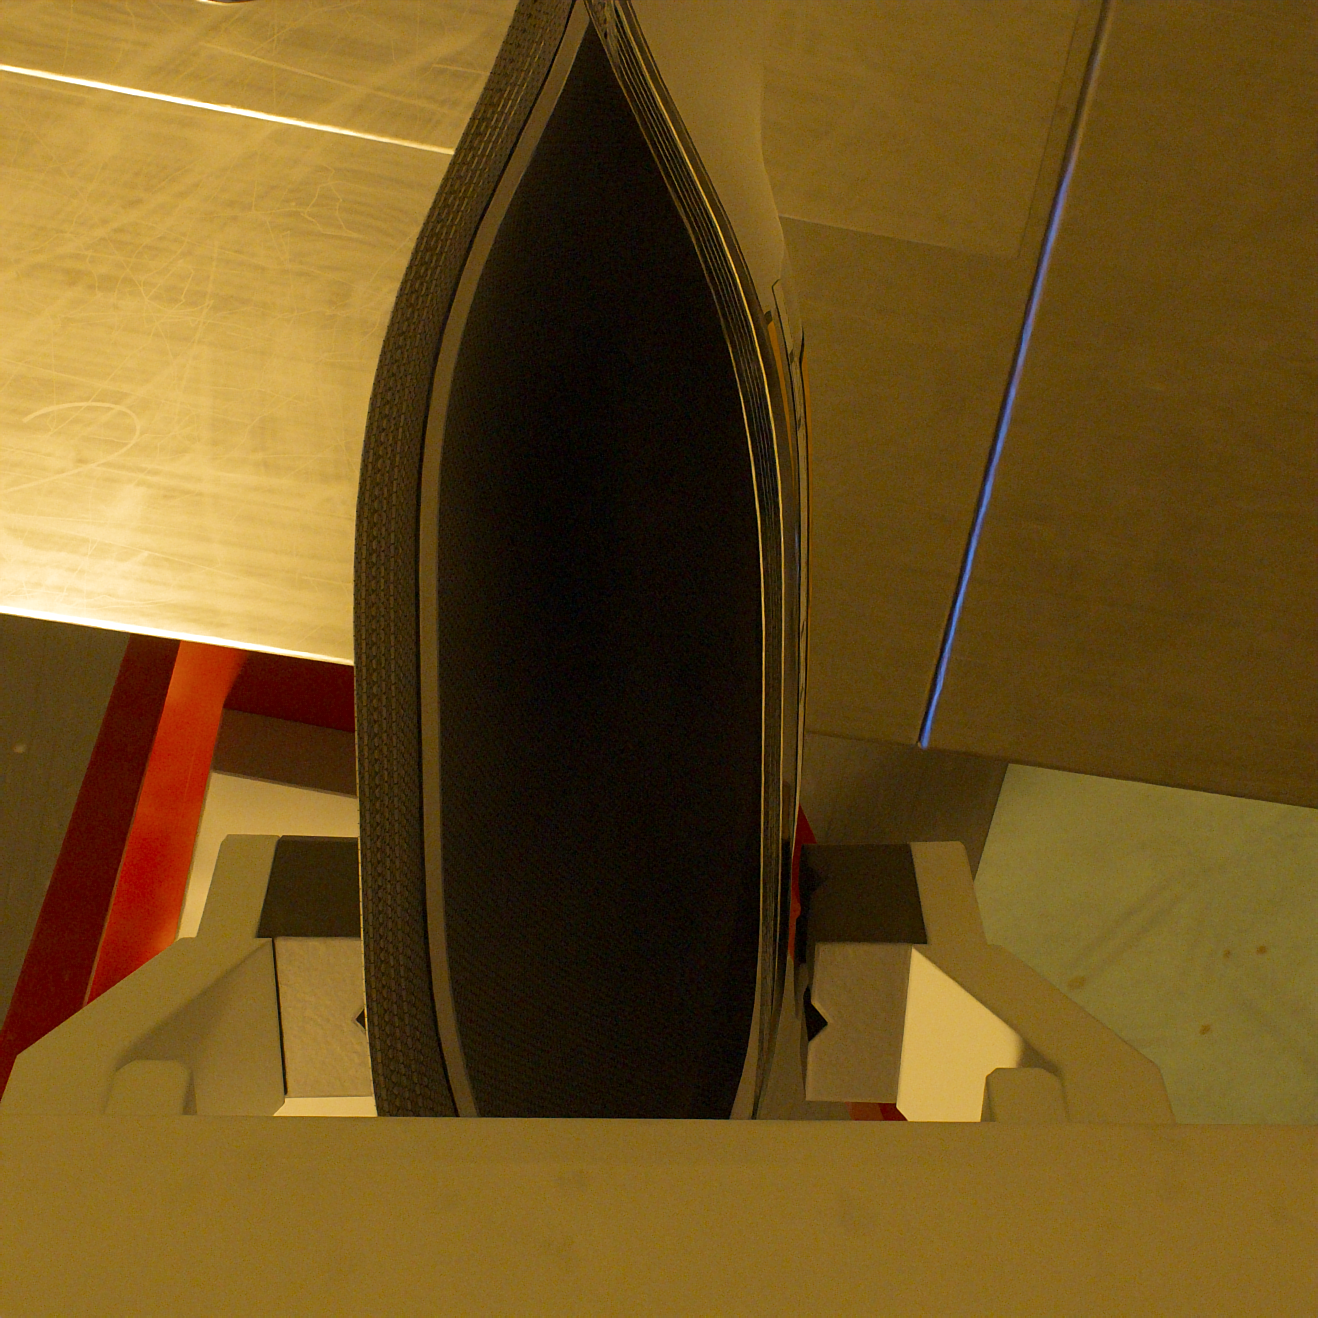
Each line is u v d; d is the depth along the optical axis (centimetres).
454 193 17.9
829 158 55.9
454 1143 15.7
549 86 19.3
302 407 62.6
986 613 66.9
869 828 167.9
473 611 22.6
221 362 62.0
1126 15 61.6
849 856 20.2
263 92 53.9
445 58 54.1
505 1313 14.4
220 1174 15.3
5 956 163.7
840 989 19.4
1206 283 64.3
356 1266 14.7
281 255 61.2
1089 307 64.2
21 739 158.4
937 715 67.8
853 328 63.6
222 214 60.7
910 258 63.2
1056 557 66.6
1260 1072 179.2
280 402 62.5
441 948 21.1
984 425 65.0
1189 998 176.3
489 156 18.6
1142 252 63.8
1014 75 55.7
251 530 63.6
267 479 63.2
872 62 55.2
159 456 62.7
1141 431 65.6
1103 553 66.7
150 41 53.2
